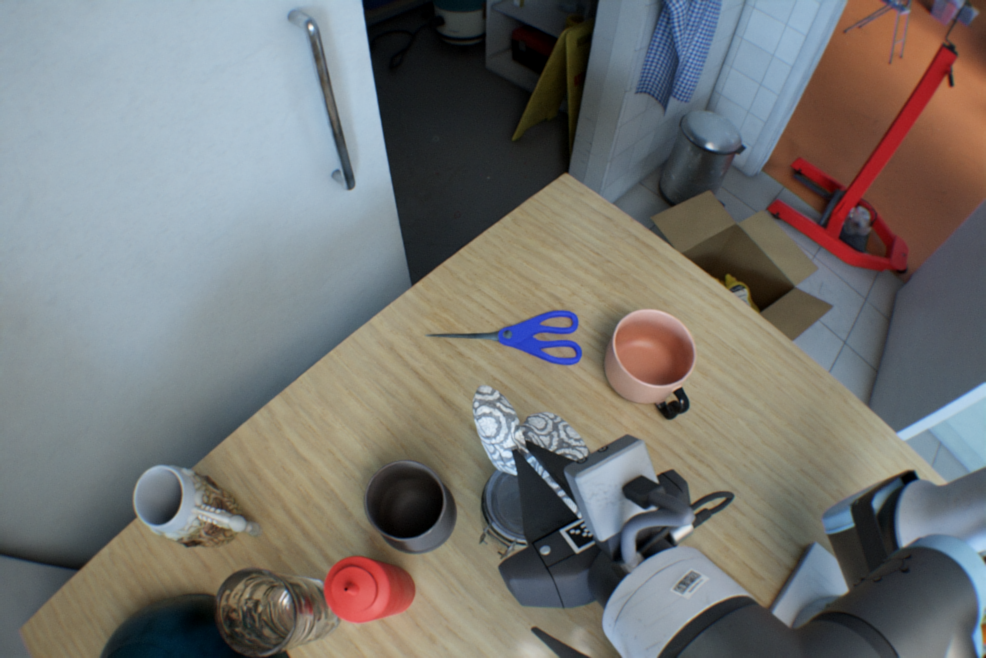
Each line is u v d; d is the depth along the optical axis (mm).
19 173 366
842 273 1879
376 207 885
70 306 513
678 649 166
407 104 2285
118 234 518
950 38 3887
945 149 2518
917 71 3116
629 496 203
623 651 194
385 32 2632
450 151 2113
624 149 1714
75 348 553
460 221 1911
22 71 308
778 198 2078
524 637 473
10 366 472
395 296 1137
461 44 2484
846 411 611
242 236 691
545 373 629
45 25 299
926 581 151
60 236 450
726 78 1895
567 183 798
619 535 214
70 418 604
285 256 790
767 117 1868
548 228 748
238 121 559
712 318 679
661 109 1715
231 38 473
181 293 662
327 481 550
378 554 512
